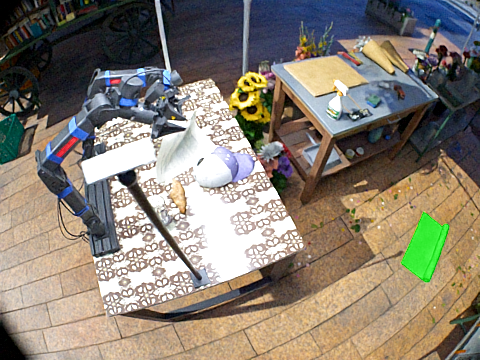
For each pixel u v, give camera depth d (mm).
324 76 1564
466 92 1816
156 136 631
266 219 1007
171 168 1110
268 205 1041
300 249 942
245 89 1551
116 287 815
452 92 1814
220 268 891
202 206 1026
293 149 1981
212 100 1378
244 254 925
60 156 546
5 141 1986
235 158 1073
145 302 797
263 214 1018
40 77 3141
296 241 959
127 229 950
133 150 277
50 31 1809
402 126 2517
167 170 1094
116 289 810
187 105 1352
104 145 1152
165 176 1077
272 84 1965
